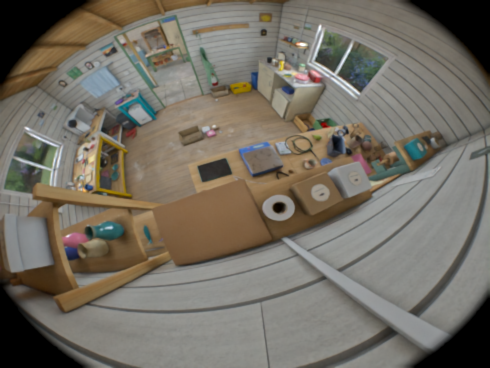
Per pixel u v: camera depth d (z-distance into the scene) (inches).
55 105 32.90
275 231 16.69
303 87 58.03
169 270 14.37
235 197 17.38
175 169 82.60
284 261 9.77
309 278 6.09
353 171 15.80
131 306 5.22
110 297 6.21
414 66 14.82
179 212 16.90
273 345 2.10
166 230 16.26
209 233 16.23
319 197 15.00
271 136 87.93
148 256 28.03
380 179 29.24
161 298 6.74
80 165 52.26
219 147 86.06
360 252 6.37
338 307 3.08
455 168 6.91
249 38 53.91
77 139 56.70
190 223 16.54
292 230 16.68
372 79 33.84
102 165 72.92
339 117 65.23
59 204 8.13
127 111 80.02
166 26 75.21
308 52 49.06
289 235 16.53
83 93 43.86
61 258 5.29
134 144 89.02
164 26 74.03
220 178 43.89
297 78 54.89
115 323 2.92
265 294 5.80
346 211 17.70
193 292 7.54
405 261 3.42
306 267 7.53
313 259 7.71
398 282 2.65
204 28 39.01
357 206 17.47
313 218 17.02
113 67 40.91
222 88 98.47
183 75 114.23
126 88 61.70
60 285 4.26
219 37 48.96
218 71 79.66
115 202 15.22
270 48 65.46
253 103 96.71
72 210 45.31
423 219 5.17
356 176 15.62
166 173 82.01
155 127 92.56
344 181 15.50
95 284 6.41
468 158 5.74
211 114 93.99
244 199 17.31
